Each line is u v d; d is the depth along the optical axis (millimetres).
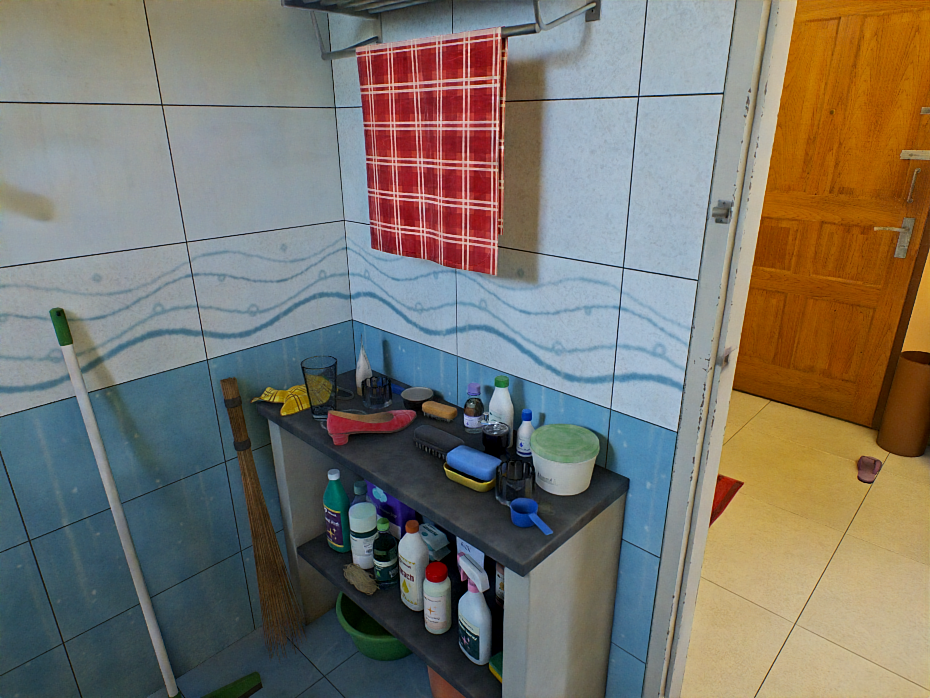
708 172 976
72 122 1188
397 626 1466
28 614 1351
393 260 1603
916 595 1954
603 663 1413
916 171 2592
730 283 1034
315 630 1833
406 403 1539
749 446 2858
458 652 1393
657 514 1227
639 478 1234
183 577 1613
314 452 1704
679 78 968
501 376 1337
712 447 1162
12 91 1110
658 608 1295
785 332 3179
